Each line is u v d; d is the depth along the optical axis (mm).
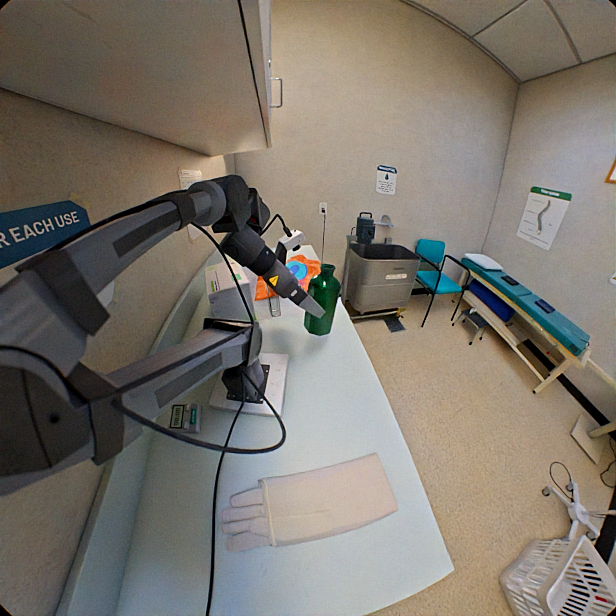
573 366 788
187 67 96
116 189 206
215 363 207
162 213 108
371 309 1727
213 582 76
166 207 112
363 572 97
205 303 620
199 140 402
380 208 1615
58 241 111
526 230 1268
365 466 232
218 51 86
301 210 1542
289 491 201
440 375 1328
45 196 80
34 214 72
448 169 1364
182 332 478
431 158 1297
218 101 203
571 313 846
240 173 1248
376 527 150
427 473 729
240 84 164
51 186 84
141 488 156
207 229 754
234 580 84
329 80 824
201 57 88
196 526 136
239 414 319
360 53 658
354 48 629
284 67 718
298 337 497
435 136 1143
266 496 190
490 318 1602
